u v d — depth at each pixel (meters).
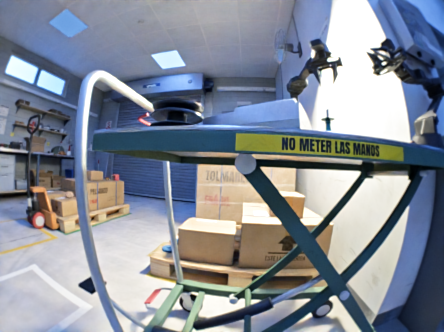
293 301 0.769
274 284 0.937
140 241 1.545
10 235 0.842
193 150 0.251
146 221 2.211
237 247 1.287
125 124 4.301
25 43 1.594
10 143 1.863
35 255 0.784
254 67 3.408
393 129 0.522
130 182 4.197
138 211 2.679
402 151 0.192
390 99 0.517
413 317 0.259
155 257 1.024
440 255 0.264
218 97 3.950
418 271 0.363
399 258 0.405
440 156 0.167
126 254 1.237
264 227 0.964
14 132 1.987
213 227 1.116
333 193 1.125
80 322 0.448
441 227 0.302
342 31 0.793
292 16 1.764
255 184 0.302
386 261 0.472
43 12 1.186
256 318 0.665
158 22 2.129
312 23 1.243
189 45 2.776
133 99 0.528
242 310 0.457
